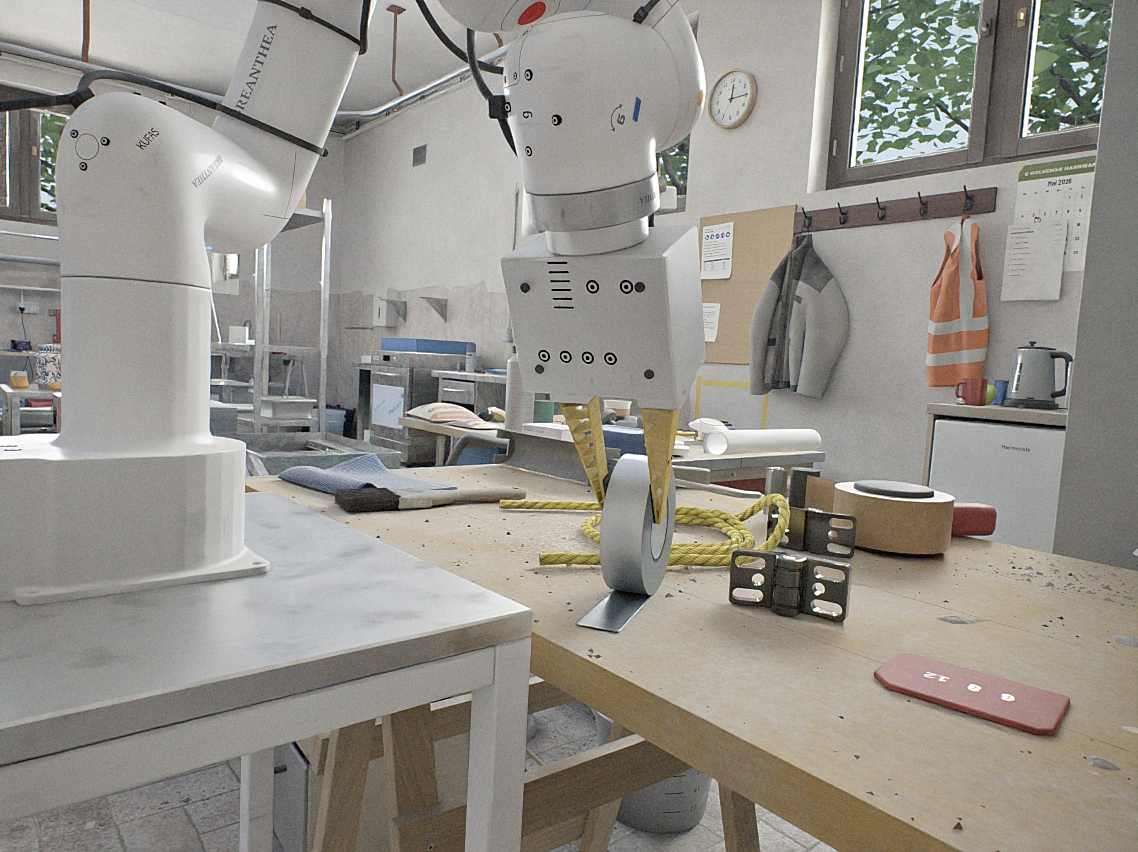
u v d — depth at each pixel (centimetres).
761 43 397.7
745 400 408.6
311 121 55.4
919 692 41.6
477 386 483.5
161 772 31.5
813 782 33.1
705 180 427.6
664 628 50.5
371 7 55.2
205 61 631.7
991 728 38.6
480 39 557.0
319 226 790.6
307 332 793.8
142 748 31.0
